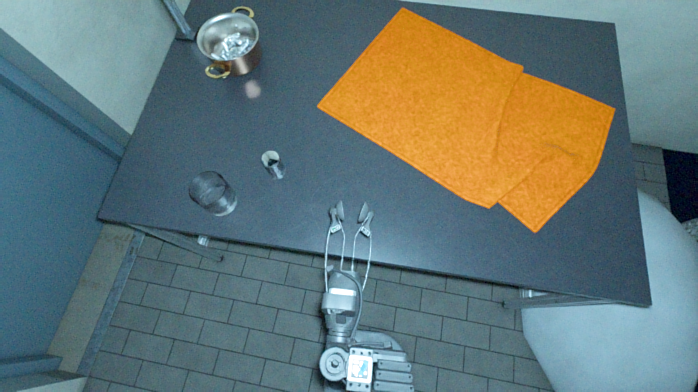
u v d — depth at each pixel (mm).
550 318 1295
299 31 1045
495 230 823
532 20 1046
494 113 908
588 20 1042
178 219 845
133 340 1433
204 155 904
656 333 1122
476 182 862
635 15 1102
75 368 1396
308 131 924
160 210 854
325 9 1074
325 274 1514
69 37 1070
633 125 1590
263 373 1383
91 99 1185
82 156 1420
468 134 910
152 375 1387
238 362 1398
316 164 890
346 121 929
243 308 1470
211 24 953
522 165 863
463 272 790
